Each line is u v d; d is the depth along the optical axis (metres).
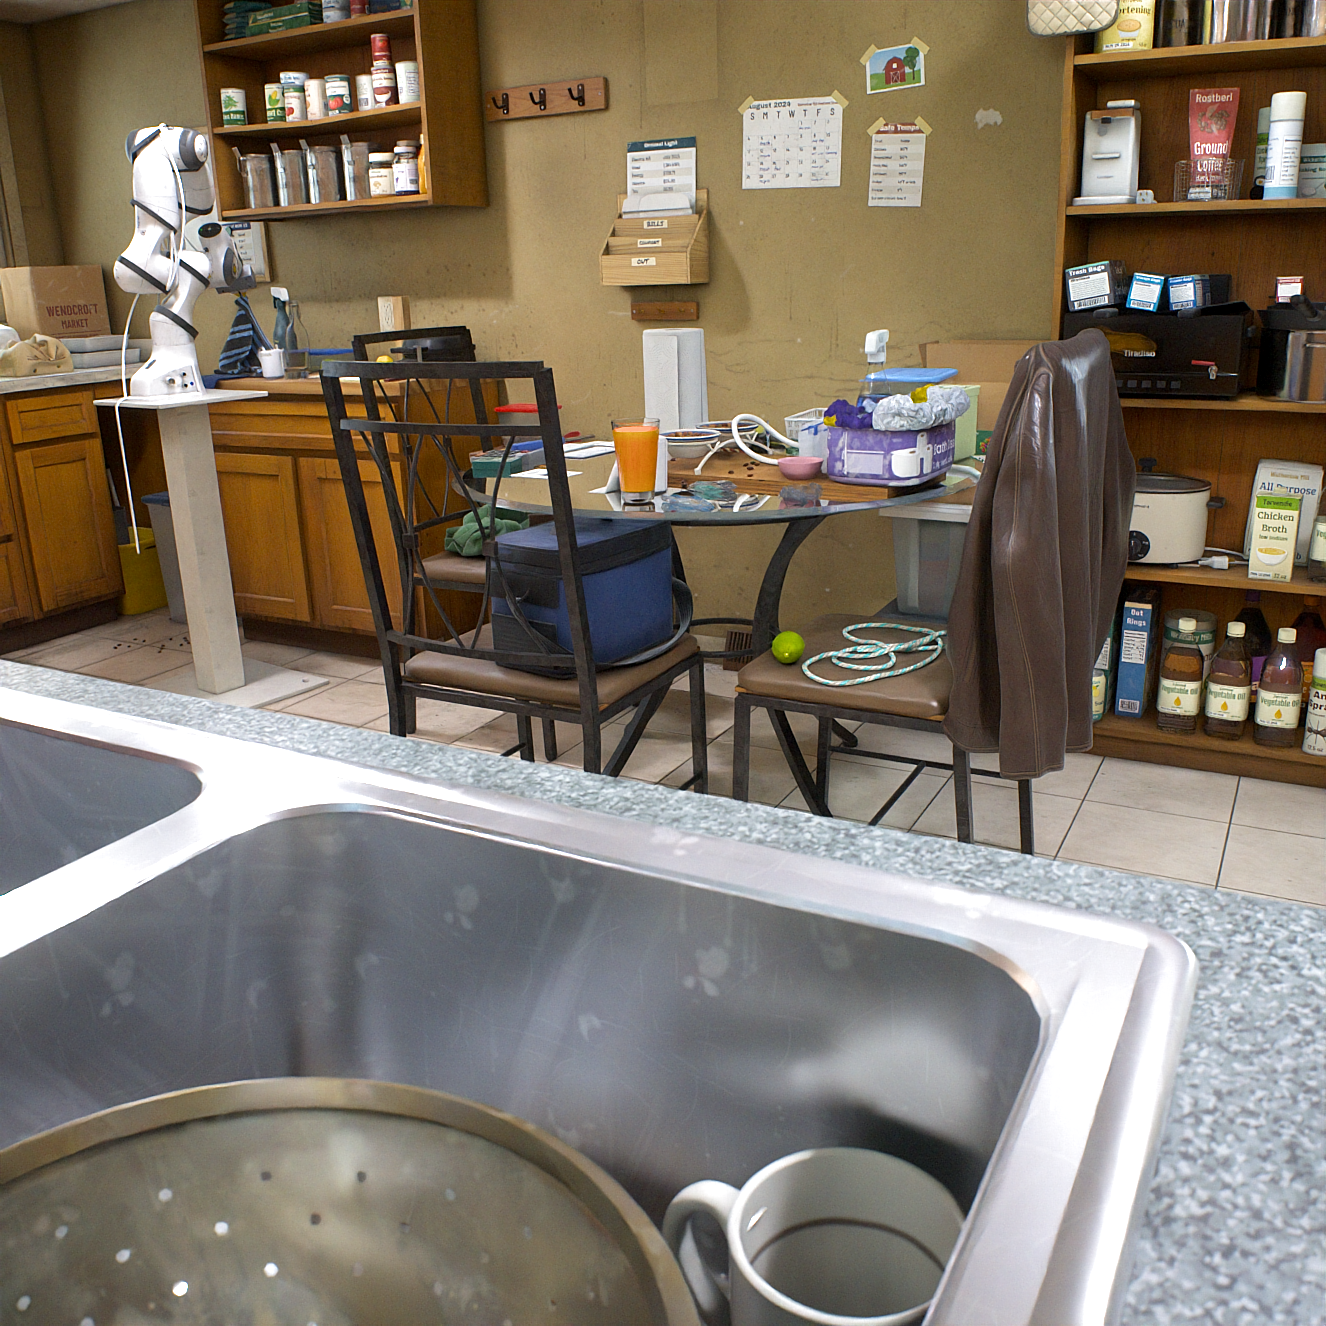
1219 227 2.767
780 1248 0.455
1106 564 2.227
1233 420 2.869
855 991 0.453
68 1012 0.464
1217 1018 0.380
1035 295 3.019
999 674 1.926
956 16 2.918
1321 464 2.806
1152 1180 0.313
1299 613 2.920
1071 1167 0.316
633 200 3.414
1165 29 2.595
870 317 3.233
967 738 1.956
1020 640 1.797
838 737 3.074
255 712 0.682
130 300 4.531
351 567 3.726
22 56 4.379
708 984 0.484
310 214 3.700
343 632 3.944
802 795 2.804
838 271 3.238
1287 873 2.370
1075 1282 0.277
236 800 0.560
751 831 0.519
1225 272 2.788
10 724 0.675
